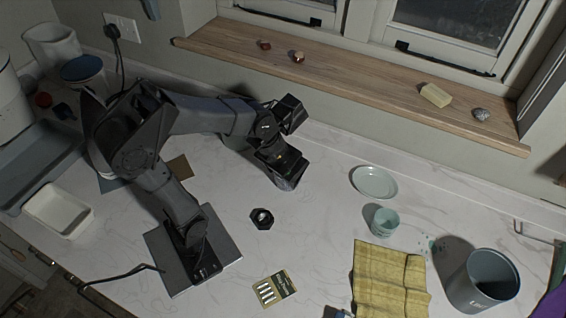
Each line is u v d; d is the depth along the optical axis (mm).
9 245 1295
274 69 865
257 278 717
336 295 698
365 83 835
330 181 906
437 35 841
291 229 802
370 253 764
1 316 1415
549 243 761
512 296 587
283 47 937
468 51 815
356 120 899
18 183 851
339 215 834
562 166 708
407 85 839
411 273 728
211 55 928
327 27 949
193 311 663
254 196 863
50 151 933
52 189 821
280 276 721
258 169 924
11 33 1031
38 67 1150
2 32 1002
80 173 887
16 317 1376
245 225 805
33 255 1432
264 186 886
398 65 901
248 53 908
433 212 849
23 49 1092
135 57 1133
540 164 732
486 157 791
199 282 684
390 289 690
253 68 894
